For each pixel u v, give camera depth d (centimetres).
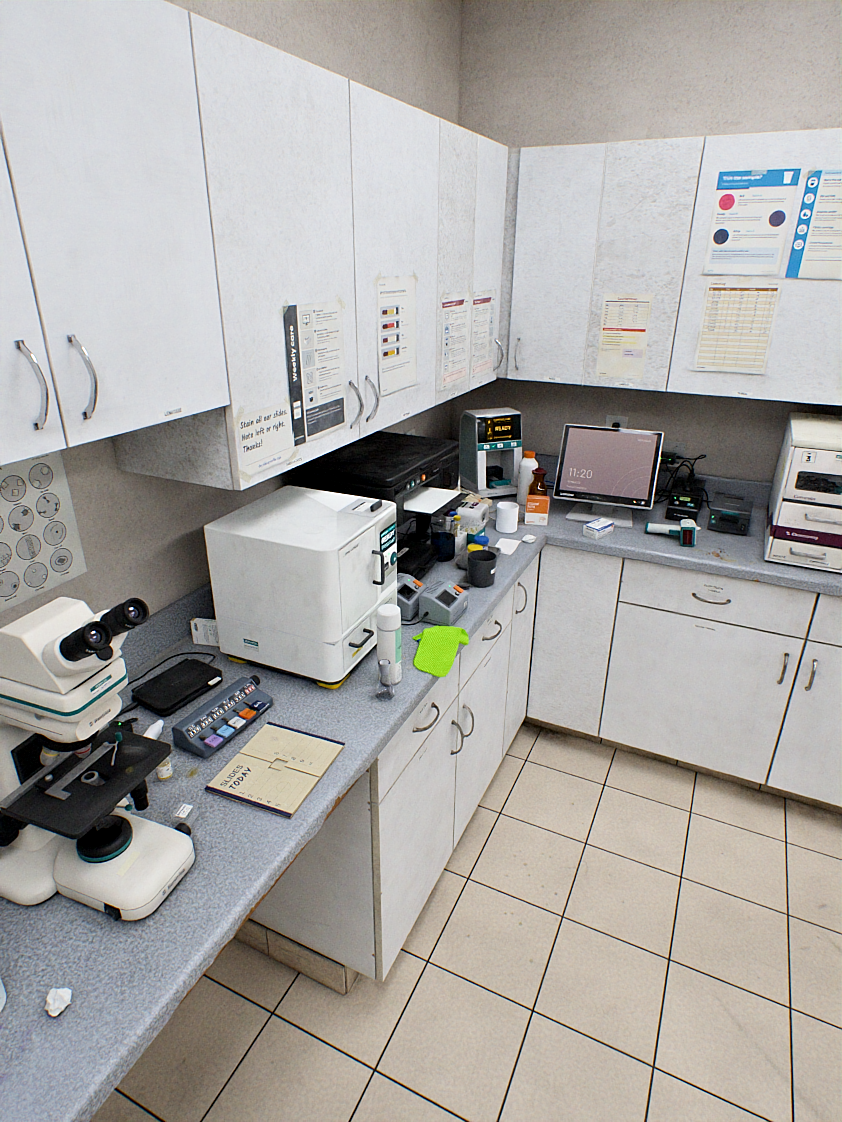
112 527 142.5
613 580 228.7
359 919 162.0
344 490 181.1
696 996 176.4
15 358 84.3
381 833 148.7
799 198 192.0
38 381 84.9
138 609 85.1
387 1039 166.4
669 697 235.4
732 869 213.2
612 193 212.0
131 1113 151.8
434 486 202.8
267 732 132.5
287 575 138.1
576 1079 158.5
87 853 97.6
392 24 202.5
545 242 225.8
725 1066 161.2
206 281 110.7
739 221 200.0
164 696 139.6
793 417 219.3
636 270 216.9
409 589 176.7
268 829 111.0
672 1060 162.3
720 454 256.2
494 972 182.1
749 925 195.3
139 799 108.5
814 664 207.9
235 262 115.9
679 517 240.9
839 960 185.7
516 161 222.5
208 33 102.0
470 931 193.1
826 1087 157.2
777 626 210.3
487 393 288.0
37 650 82.1
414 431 263.8
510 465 263.9
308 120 126.5
